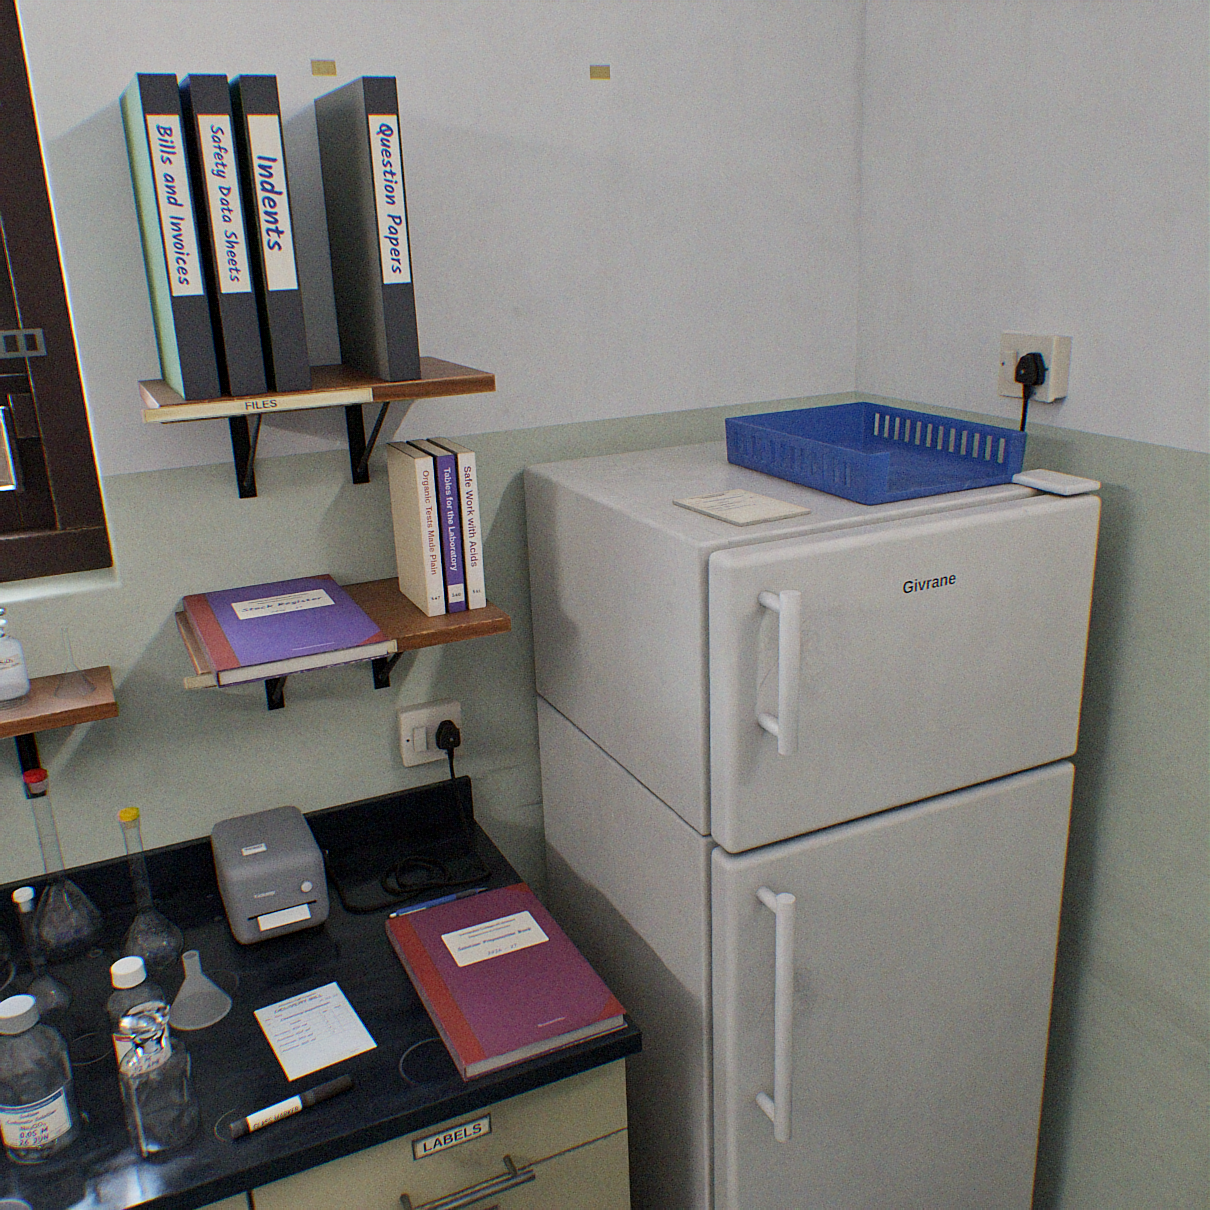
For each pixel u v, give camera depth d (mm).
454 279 1681
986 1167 1744
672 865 1516
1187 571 1480
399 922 1592
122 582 1598
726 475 1646
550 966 1485
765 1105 1475
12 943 1617
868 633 1365
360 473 1685
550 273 1740
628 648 1528
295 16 1502
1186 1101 1625
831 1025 1517
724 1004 1445
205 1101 1308
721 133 1796
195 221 1280
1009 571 1435
